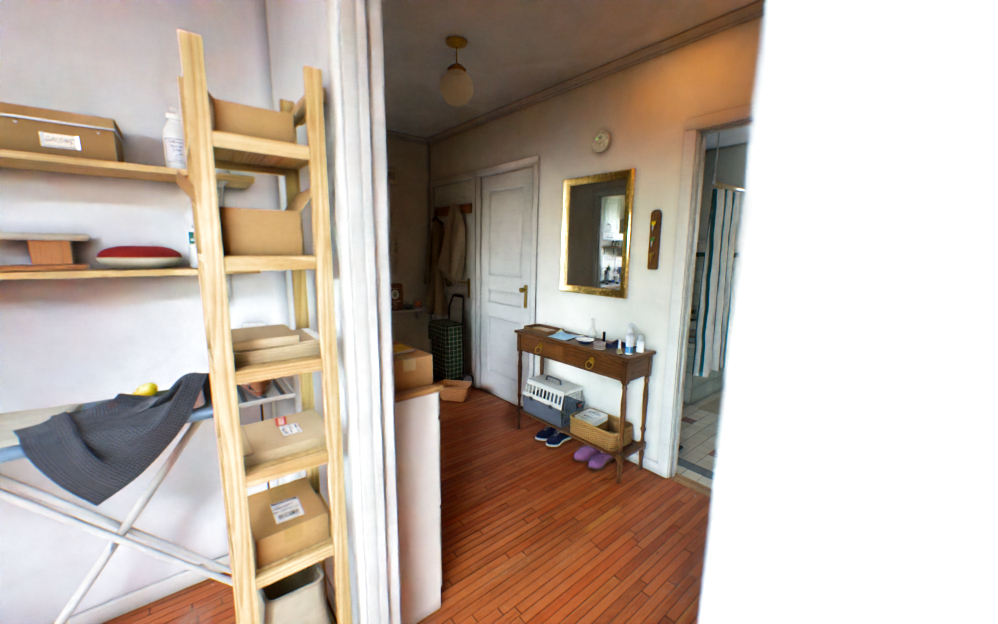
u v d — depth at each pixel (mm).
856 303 275
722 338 3710
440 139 4123
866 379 275
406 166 4196
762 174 303
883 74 255
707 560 486
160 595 1583
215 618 1504
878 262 265
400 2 1891
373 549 1207
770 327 303
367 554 1196
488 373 3862
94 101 1305
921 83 243
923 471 257
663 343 2417
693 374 3506
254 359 1024
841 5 256
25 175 1233
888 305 263
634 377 2353
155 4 1367
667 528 2027
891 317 262
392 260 4233
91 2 1273
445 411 3432
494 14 1977
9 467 1291
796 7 275
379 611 1249
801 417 293
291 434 1170
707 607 378
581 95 2718
